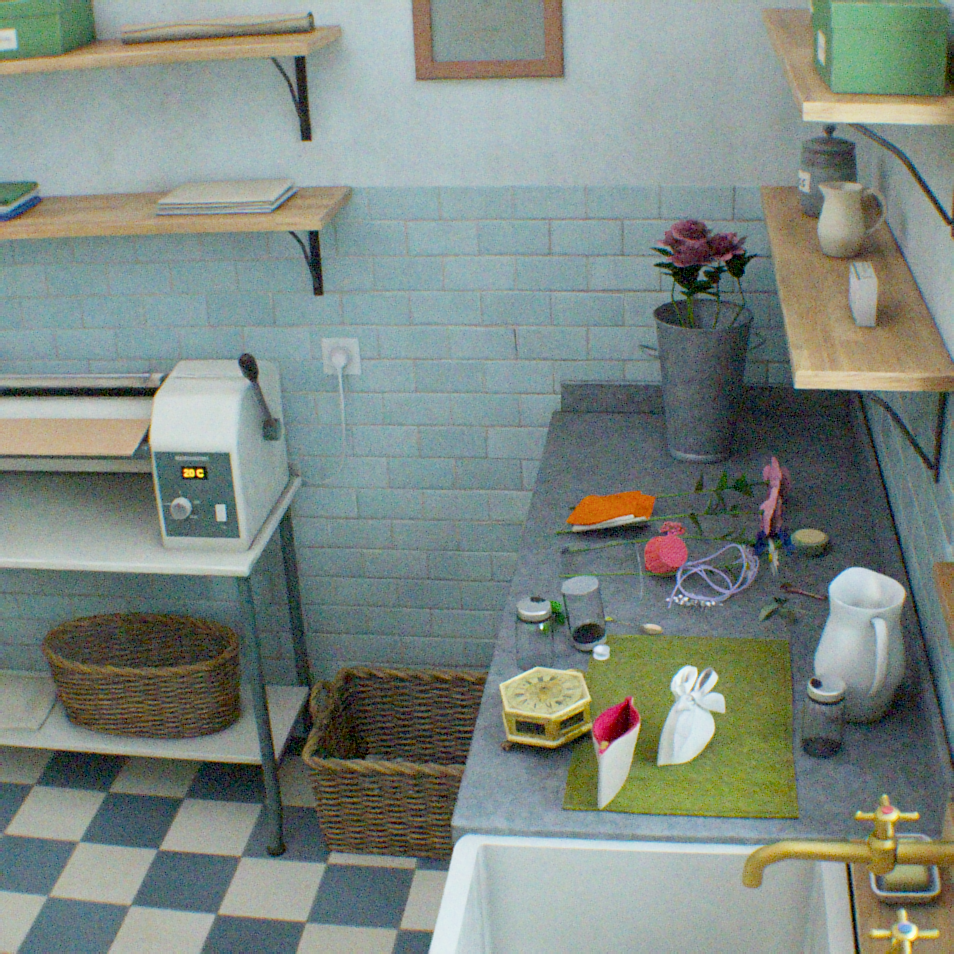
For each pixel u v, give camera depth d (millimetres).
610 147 2911
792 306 2162
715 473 2825
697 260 2679
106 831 3296
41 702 3380
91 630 3394
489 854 1861
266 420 2997
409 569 3381
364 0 2845
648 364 3094
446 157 2964
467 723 3428
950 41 1919
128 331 3218
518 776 1960
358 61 2900
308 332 3165
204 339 3202
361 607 3443
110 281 3171
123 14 2914
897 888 1680
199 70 2947
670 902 1857
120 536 3028
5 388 3112
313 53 2904
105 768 3529
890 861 1520
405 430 3232
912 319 2093
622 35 2811
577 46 2832
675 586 2423
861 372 1903
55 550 2979
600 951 1908
